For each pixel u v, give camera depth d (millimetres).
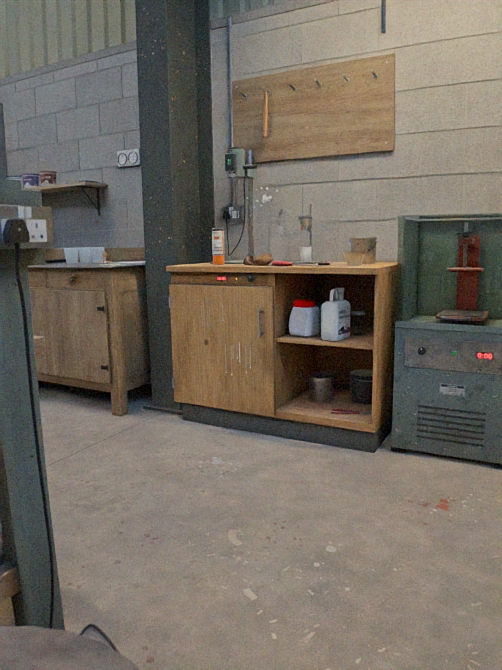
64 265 3268
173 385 2963
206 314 2790
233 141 3200
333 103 2872
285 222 3141
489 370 2250
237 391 2774
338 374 3089
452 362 2320
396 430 2496
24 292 1109
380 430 2602
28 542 1154
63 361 3262
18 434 1117
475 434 2323
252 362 2702
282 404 2768
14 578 1301
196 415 3005
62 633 650
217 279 2746
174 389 2975
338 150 2902
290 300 2771
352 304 2981
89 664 592
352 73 2796
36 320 3323
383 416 2595
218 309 2749
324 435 2639
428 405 2405
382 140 2780
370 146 2815
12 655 597
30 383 1068
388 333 2570
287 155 3049
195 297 2806
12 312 1085
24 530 1143
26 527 1147
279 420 2750
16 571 1306
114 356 3073
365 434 2533
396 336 2426
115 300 3024
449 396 2353
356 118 2826
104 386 3168
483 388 2277
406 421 2466
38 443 1100
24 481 1137
